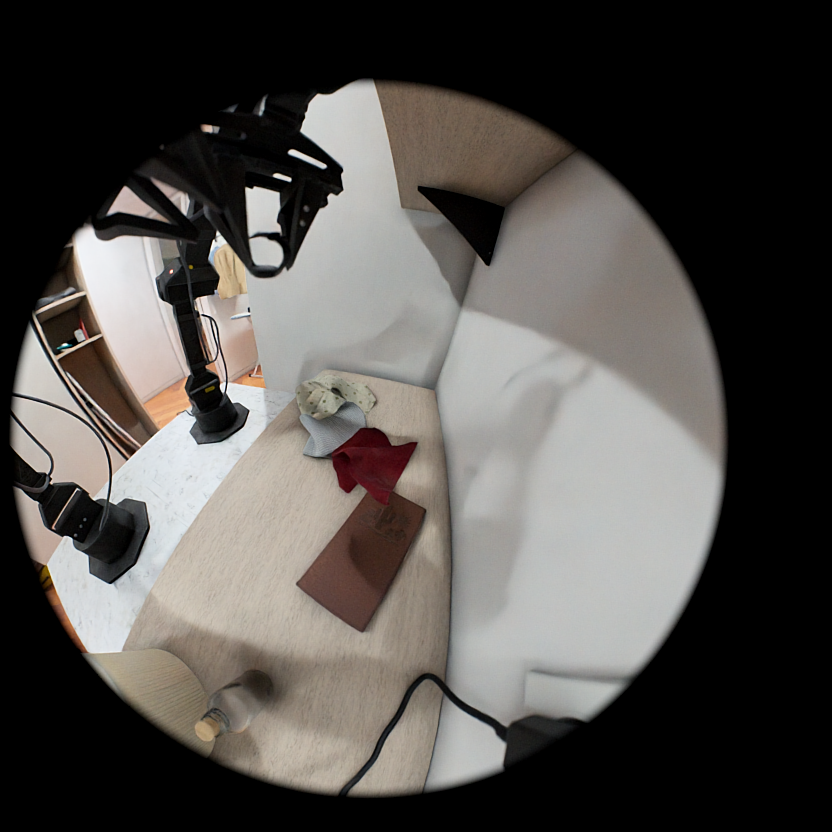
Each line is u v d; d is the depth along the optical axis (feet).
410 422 1.425
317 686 0.320
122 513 0.654
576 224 0.179
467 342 1.125
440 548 0.748
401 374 1.934
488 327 0.816
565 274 0.281
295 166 0.190
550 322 0.377
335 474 0.999
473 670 0.287
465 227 0.657
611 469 0.192
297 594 0.553
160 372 5.864
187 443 1.370
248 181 0.187
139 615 0.281
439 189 0.531
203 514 0.695
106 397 2.310
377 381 1.886
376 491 0.836
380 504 0.835
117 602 0.361
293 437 1.165
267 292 1.516
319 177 0.242
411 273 1.233
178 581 0.451
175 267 0.442
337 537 0.700
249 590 0.522
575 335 0.290
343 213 0.948
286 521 0.768
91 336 1.451
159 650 0.227
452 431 1.173
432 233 0.965
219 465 1.272
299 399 1.326
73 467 1.206
